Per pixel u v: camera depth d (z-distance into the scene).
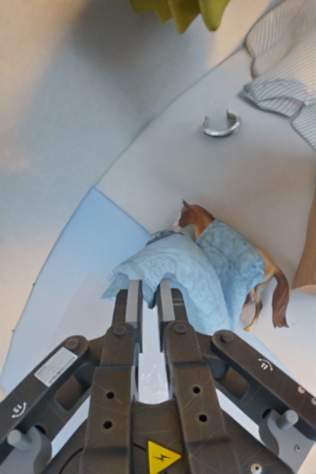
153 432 0.056
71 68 0.128
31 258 0.381
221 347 0.080
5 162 0.184
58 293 0.431
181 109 0.277
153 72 0.197
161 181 0.325
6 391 0.591
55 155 0.239
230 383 0.092
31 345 0.495
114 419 0.052
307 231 0.282
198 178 0.309
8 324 0.462
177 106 0.276
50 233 0.374
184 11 0.071
